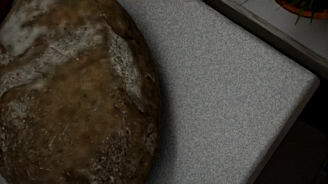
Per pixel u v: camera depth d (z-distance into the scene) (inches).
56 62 22.40
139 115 22.35
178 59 24.18
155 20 24.55
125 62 22.24
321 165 47.73
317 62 27.11
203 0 56.34
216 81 23.69
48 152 22.73
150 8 24.64
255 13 27.45
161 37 24.43
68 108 22.23
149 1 24.67
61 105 22.32
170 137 24.08
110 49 22.16
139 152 22.46
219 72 23.68
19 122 22.98
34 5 22.92
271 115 23.01
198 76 23.91
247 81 23.34
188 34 24.12
